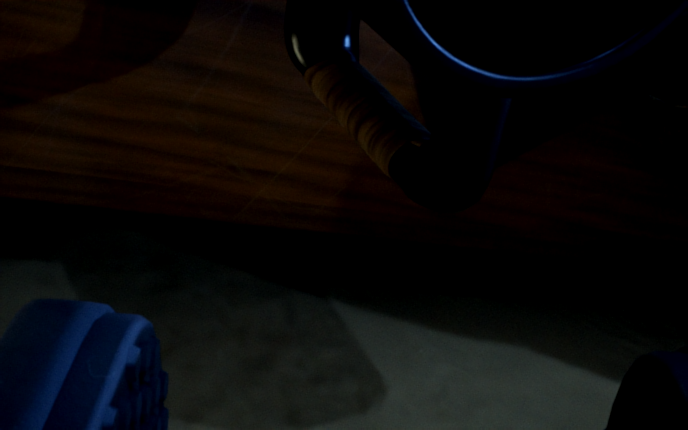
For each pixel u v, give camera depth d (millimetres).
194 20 283
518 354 380
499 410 343
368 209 345
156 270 336
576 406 364
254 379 306
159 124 296
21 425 75
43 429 76
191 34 285
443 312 386
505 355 376
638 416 95
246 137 310
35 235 327
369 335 352
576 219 391
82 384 82
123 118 290
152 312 316
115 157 295
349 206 341
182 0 279
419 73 325
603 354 406
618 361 406
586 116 365
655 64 366
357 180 337
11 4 260
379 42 312
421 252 422
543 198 378
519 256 395
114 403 85
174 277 337
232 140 309
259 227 334
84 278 317
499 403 346
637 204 402
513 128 354
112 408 82
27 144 282
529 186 372
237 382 302
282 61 302
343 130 324
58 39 270
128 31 277
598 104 365
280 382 310
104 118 287
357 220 346
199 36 286
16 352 84
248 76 300
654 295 476
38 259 316
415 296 388
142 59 283
